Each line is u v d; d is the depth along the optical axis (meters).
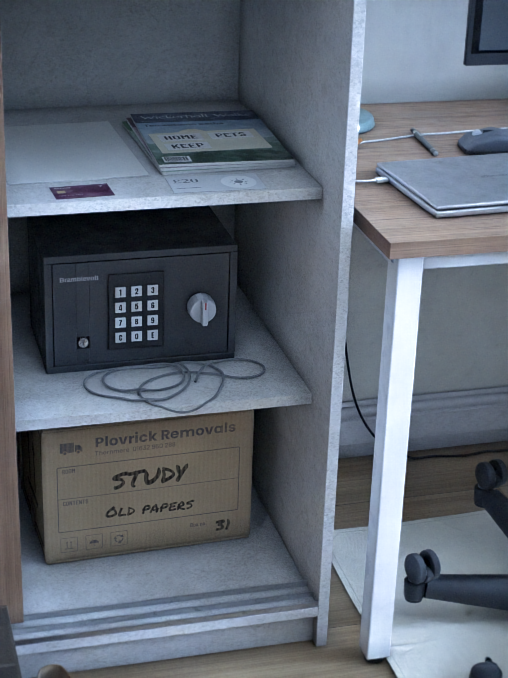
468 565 2.647
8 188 2.131
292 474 2.469
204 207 2.506
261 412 2.634
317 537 2.355
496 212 2.156
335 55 2.075
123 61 2.533
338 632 2.453
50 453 2.384
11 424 2.144
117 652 2.338
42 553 2.500
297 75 2.259
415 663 2.375
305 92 2.226
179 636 2.357
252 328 2.544
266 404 2.306
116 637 2.301
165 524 2.506
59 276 2.290
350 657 2.390
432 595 2.428
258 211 2.544
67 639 2.279
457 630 2.464
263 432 2.632
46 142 2.337
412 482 2.921
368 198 2.204
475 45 2.389
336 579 2.597
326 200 2.169
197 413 2.280
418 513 2.813
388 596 2.322
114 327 2.345
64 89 2.526
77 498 2.433
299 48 2.238
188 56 2.560
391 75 2.710
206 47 2.562
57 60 2.502
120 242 2.340
